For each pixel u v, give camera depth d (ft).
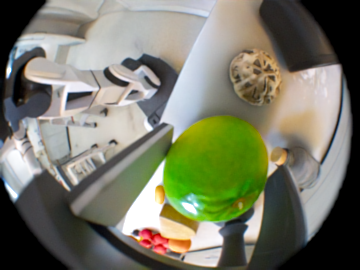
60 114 0.736
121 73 1.228
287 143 0.233
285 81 0.192
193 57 0.267
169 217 0.385
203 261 0.450
